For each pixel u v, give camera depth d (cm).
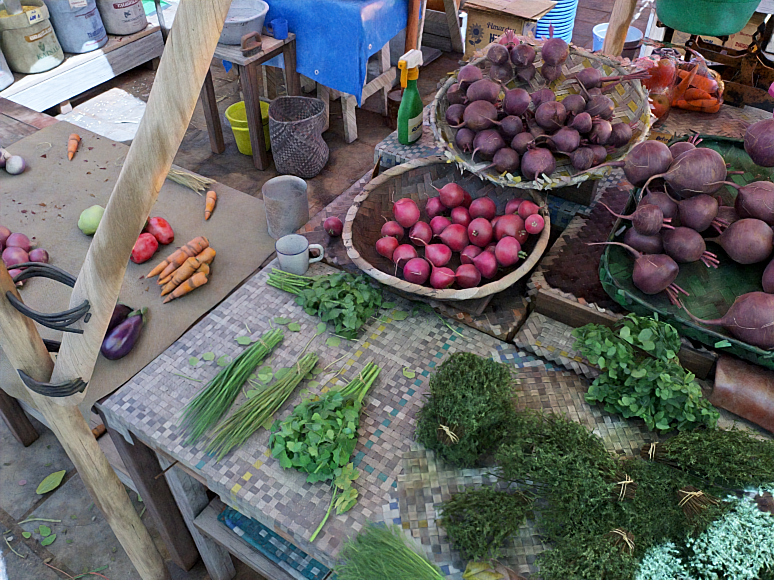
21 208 162.6
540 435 98.2
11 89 321.9
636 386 104.8
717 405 108.4
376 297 129.7
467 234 132.0
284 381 115.8
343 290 127.4
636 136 136.7
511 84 153.9
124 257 81.0
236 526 136.0
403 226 138.0
